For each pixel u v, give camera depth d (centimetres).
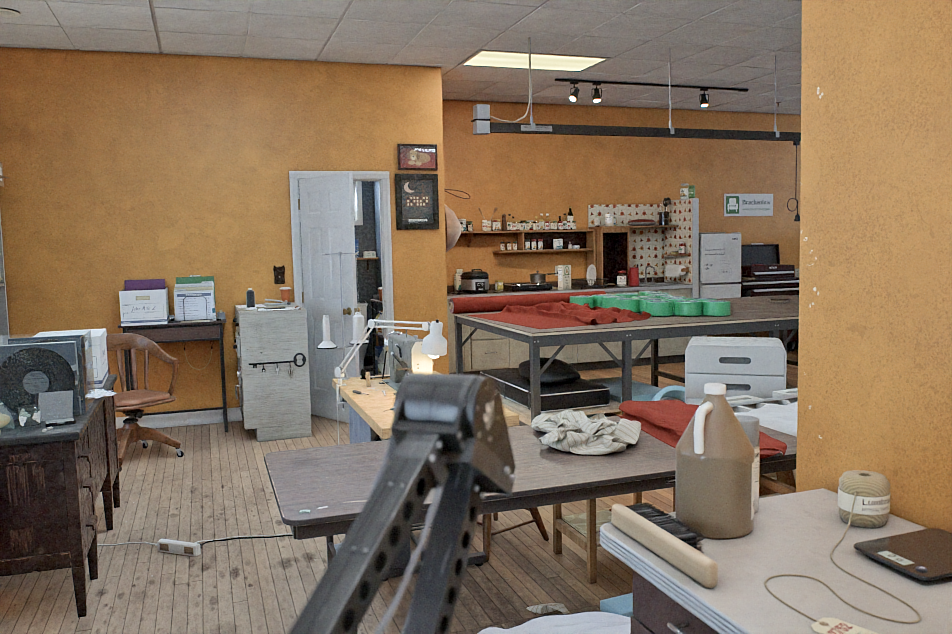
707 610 128.5
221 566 364.7
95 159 619.3
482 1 513.9
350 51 639.5
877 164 167.4
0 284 588.3
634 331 537.1
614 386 612.4
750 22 576.6
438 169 711.2
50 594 337.2
